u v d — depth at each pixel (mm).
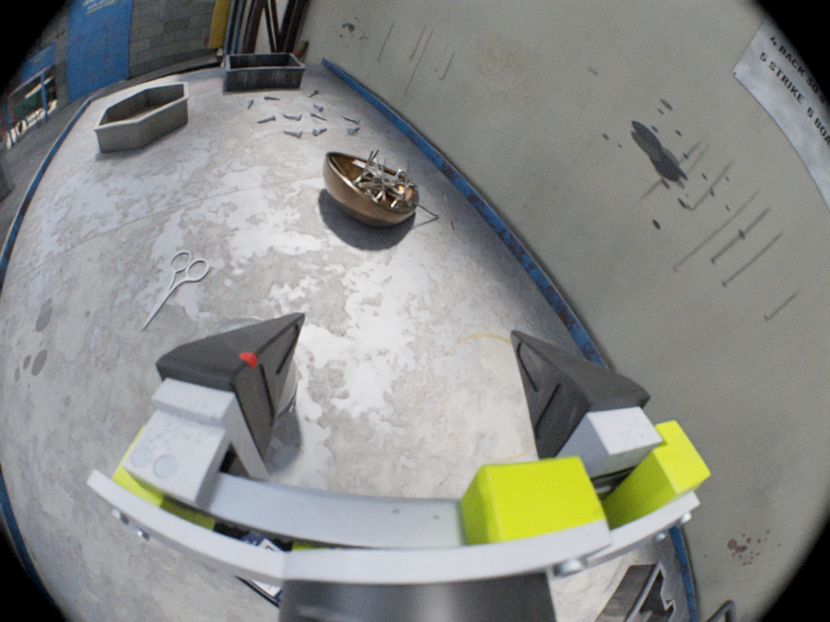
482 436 300
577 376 76
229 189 344
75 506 86
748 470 201
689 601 191
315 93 595
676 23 123
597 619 184
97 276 205
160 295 238
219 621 104
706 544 246
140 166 298
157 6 974
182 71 1984
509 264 479
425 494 246
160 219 277
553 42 307
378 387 288
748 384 222
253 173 376
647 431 57
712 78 137
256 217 337
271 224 341
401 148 564
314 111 521
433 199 496
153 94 343
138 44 1284
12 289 107
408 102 630
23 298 121
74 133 248
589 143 357
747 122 125
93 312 188
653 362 377
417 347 329
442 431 288
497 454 294
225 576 137
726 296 247
